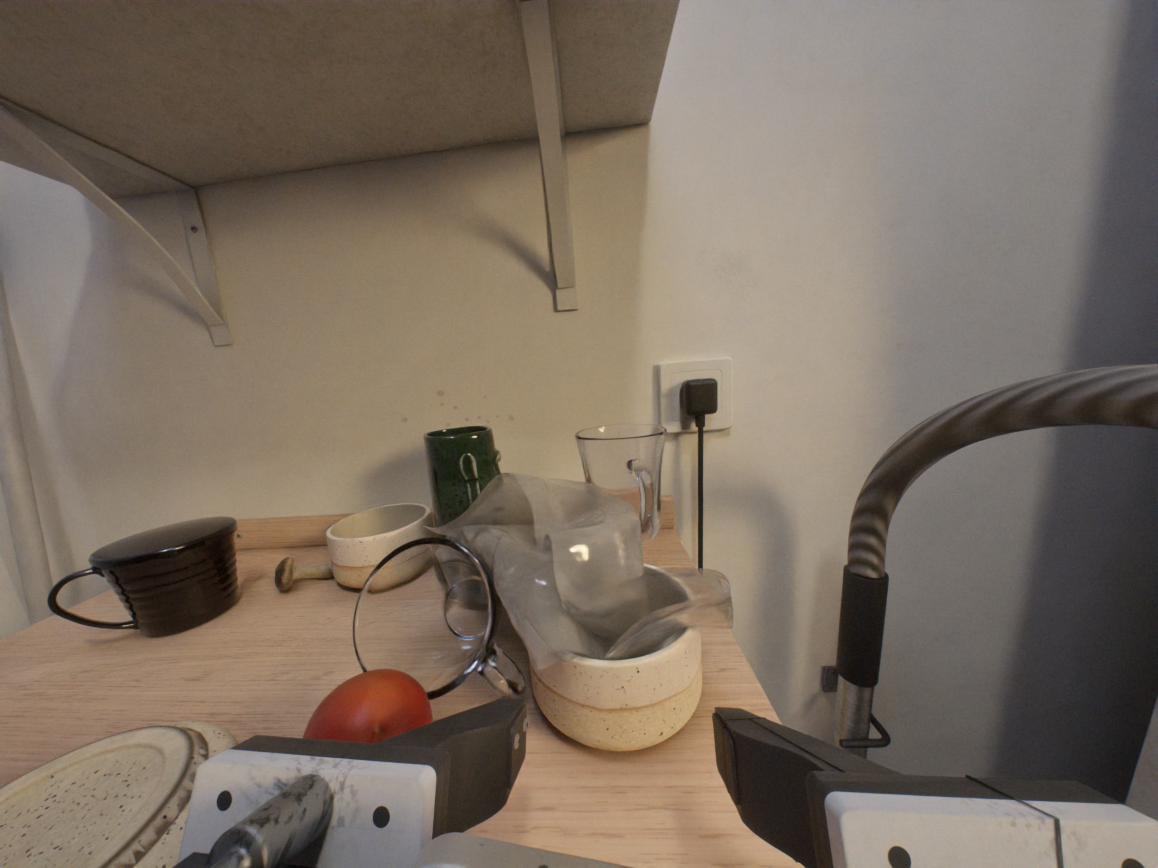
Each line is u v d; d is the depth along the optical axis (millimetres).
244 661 278
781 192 385
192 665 278
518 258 415
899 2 346
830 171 379
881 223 385
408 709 158
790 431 435
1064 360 400
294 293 438
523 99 331
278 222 422
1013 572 452
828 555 462
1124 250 376
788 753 88
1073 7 338
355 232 420
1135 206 367
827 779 58
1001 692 486
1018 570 451
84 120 306
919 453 301
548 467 462
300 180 412
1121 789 506
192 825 61
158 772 139
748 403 431
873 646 385
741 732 99
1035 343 399
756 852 145
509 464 464
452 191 405
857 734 412
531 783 178
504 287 422
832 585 470
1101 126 356
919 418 423
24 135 292
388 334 441
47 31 231
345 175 408
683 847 149
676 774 176
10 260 451
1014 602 460
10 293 459
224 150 361
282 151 371
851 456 436
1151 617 453
